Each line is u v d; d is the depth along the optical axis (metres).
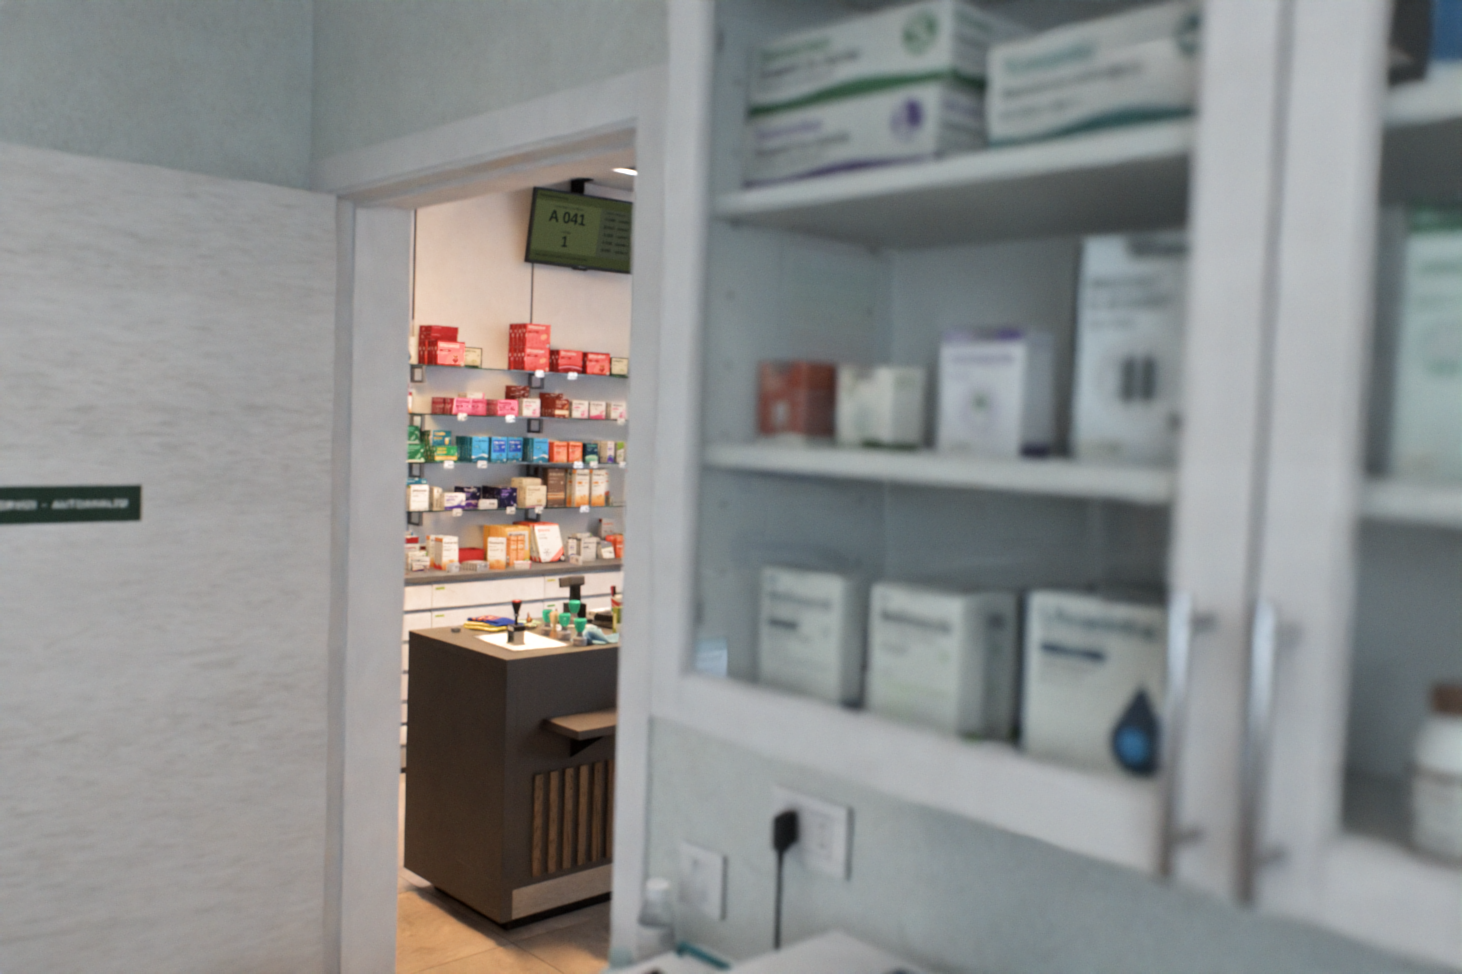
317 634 2.286
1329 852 0.699
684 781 1.596
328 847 2.382
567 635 4.387
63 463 1.980
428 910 4.323
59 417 1.972
